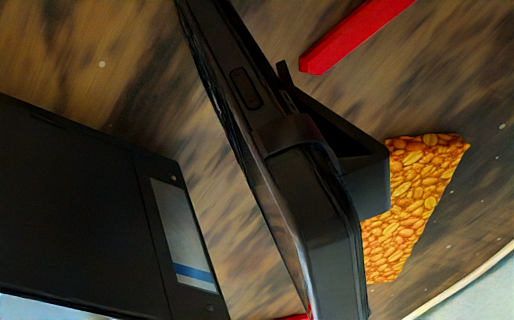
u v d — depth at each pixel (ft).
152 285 0.679
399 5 0.754
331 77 0.852
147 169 0.864
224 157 0.944
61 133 0.802
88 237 0.675
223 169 0.965
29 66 0.767
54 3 0.706
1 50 0.744
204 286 0.736
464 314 1.397
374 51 0.828
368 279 1.209
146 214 0.778
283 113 0.445
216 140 0.914
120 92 0.819
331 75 0.850
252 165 0.489
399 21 0.796
